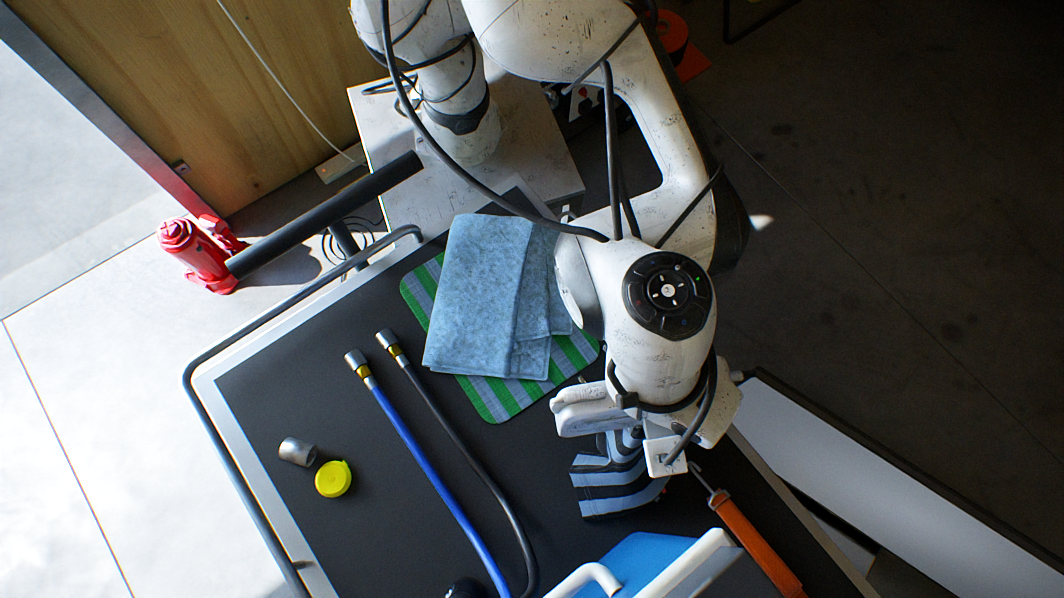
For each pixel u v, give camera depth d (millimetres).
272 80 1714
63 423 1802
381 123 1183
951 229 2068
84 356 1874
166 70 1494
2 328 1902
